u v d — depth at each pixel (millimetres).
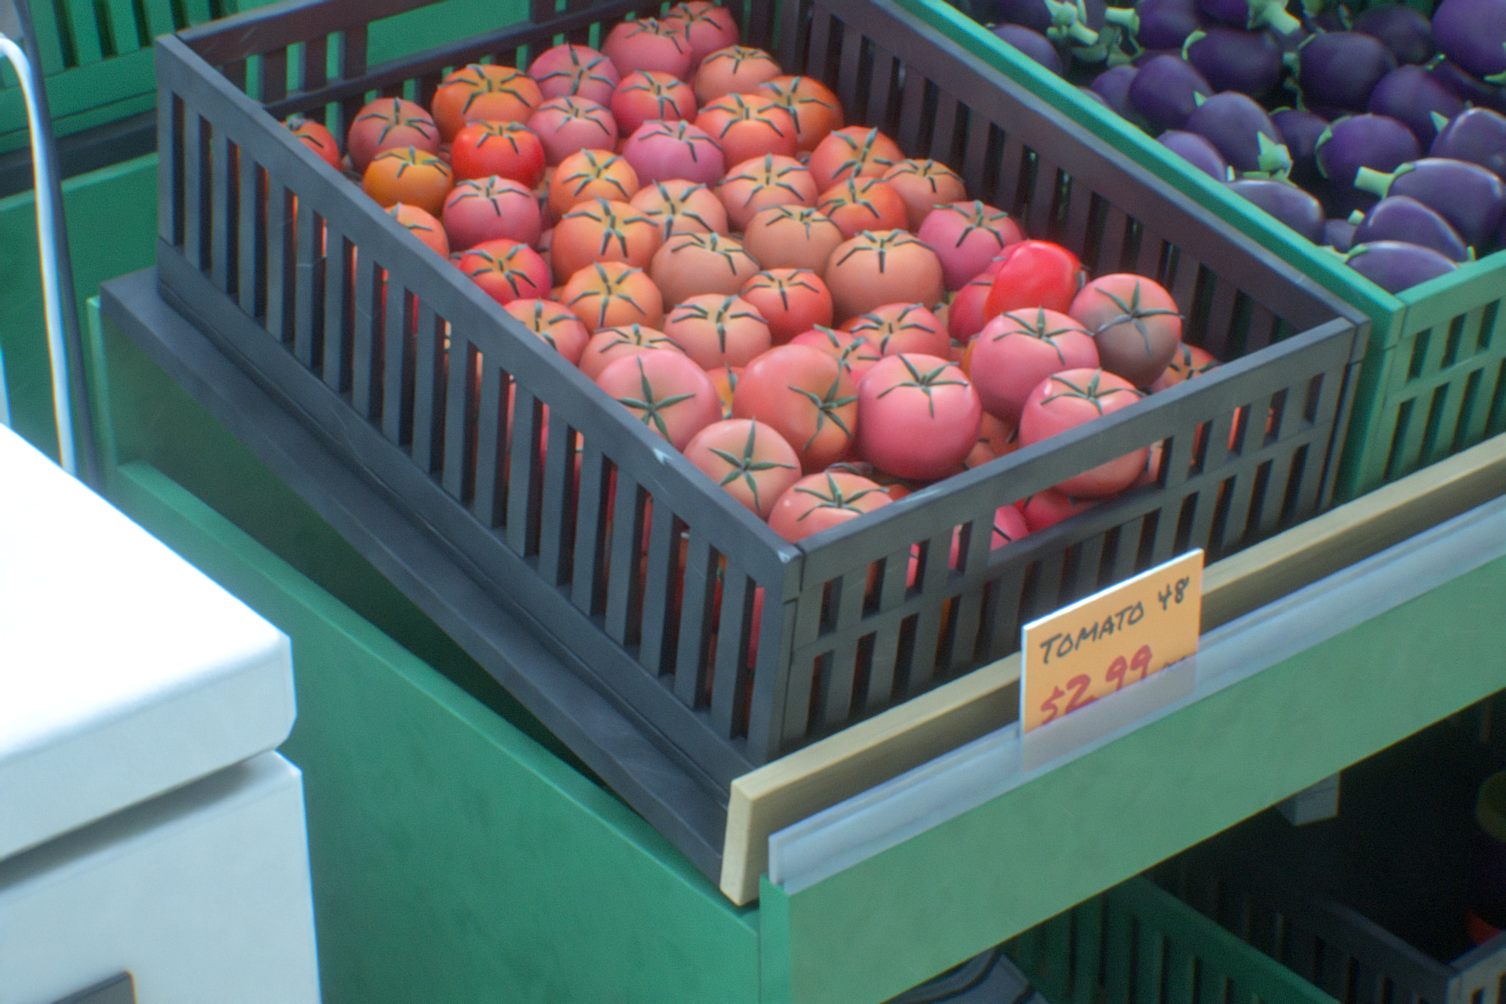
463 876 2001
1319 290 1919
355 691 2034
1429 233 2008
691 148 2110
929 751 1813
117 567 1549
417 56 2150
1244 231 1981
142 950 1524
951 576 1788
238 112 1975
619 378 1808
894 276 2020
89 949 1506
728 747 1784
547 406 1898
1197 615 1867
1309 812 2686
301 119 2118
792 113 2155
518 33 2186
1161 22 2303
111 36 2338
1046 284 1924
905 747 1798
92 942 1506
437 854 2017
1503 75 2224
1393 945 2297
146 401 2189
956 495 1748
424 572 1937
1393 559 1965
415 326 1960
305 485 2003
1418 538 1976
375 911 2102
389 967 2111
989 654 1842
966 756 1799
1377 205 2026
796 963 1760
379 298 1931
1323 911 2334
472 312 1845
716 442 1781
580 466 1855
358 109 2138
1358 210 2204
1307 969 2370
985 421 1923
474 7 2253
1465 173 2048
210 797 1525
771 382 1816
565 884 1911
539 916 1945
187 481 2232
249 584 2098
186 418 2213
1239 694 1904
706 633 1777
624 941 1880
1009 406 1884
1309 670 1935
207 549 2128
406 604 2383
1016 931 1860
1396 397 1959
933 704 1806
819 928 1761
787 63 2220
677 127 2132
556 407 1809
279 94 2094
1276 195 2007
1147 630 1845
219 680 1491
